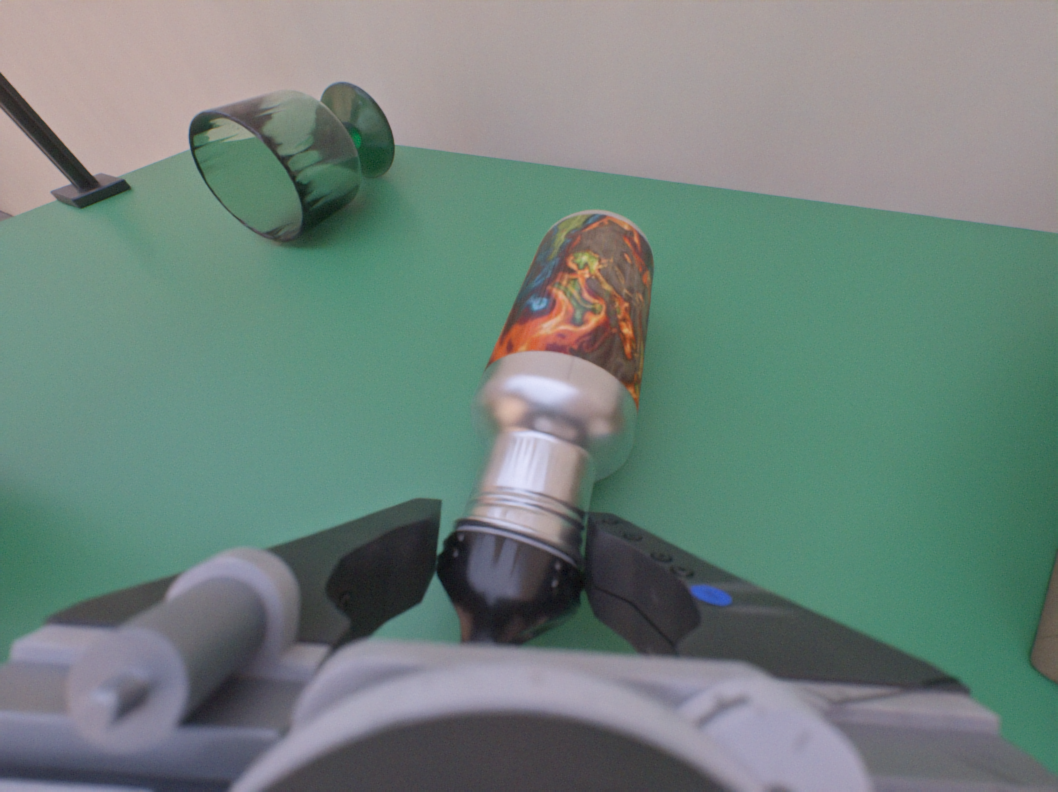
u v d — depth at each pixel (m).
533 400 0.132
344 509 0.182
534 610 0.102
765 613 0.072
